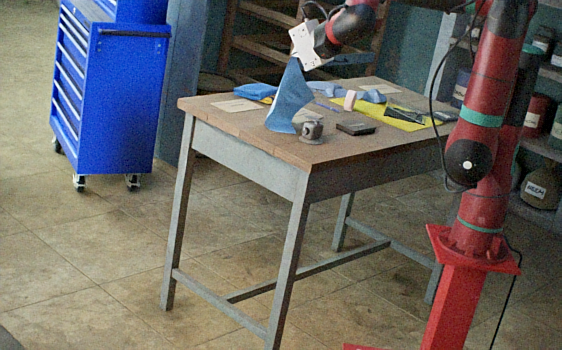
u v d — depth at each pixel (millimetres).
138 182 3647
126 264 3075
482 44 1985
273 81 4974
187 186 2660
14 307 2669
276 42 4663
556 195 4158
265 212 3733
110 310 2766
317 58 2282
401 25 4888
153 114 3482
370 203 4045
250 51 4435
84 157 3427
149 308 2823
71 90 3617
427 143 2631
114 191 3657
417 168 2715
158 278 3024
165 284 2795
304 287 3155
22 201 3400
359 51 4700
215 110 2506
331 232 3657
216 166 4144
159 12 3351
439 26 4711
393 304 3149
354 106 2797
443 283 2445
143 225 3403
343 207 3411
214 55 4534
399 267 3451
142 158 3547
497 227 2299
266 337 2492
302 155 2271
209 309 2889
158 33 3266
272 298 3036
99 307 2770
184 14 3775
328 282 3225
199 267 3156
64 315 2685
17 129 4146
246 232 3510
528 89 2168
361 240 3634
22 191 3487
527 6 1940
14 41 5699
